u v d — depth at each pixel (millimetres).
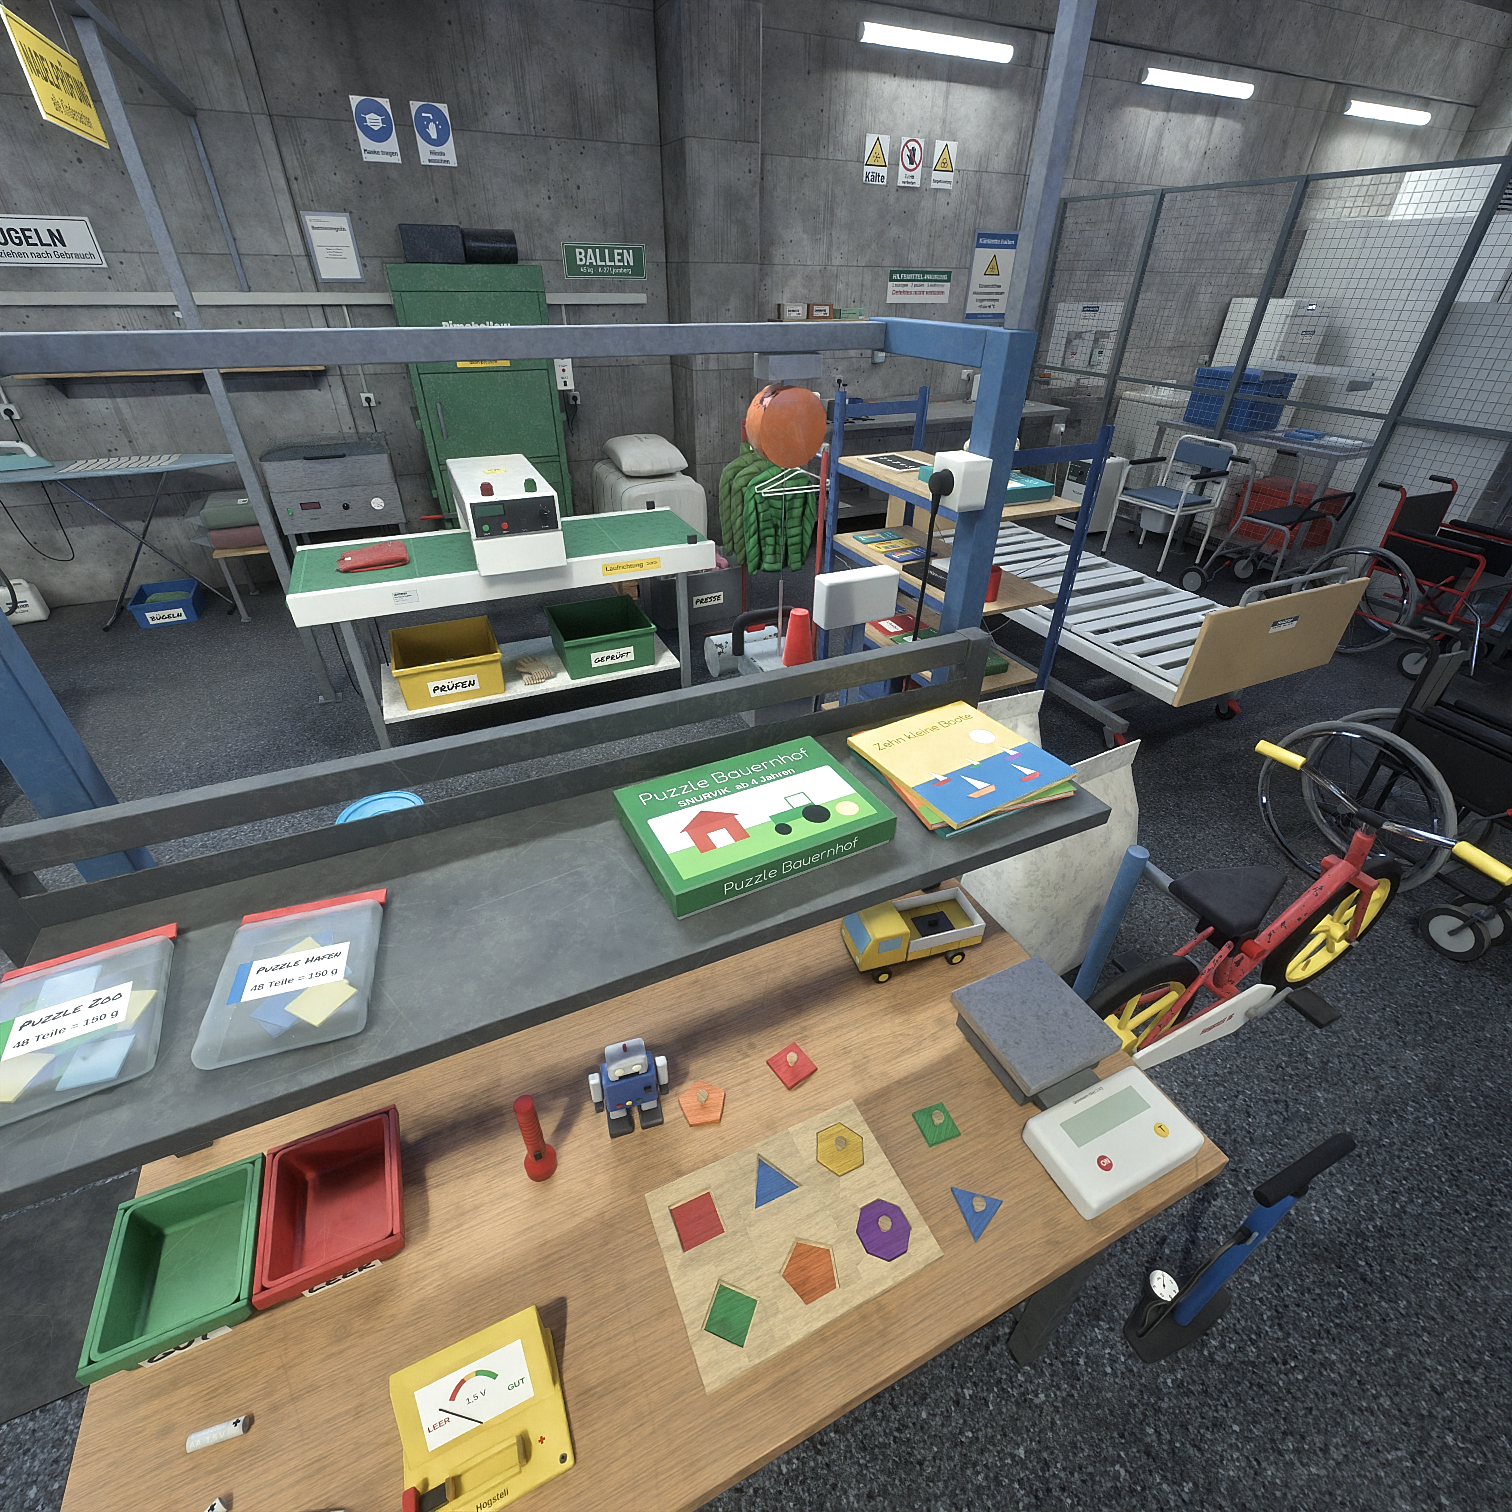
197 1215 873
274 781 757
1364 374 4403
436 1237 866
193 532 4614
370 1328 791
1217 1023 1453
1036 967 1110
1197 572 4831
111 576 4552
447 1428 702
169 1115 560
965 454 1093
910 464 2661
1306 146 6663
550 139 4375
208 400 4320
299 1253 845
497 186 4382
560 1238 867
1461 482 4109
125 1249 806
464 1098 1011
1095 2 826
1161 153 6095
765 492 3489
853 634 1913
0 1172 524
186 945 700
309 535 4890
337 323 4391
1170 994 1450
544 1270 839
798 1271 836
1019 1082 965
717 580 4347
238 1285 772
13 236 3675
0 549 4265
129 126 2387
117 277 3906
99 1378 720
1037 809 896
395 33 3883
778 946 1246
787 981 1185
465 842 831
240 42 3671
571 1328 793
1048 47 5303
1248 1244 1245
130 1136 547
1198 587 4853
